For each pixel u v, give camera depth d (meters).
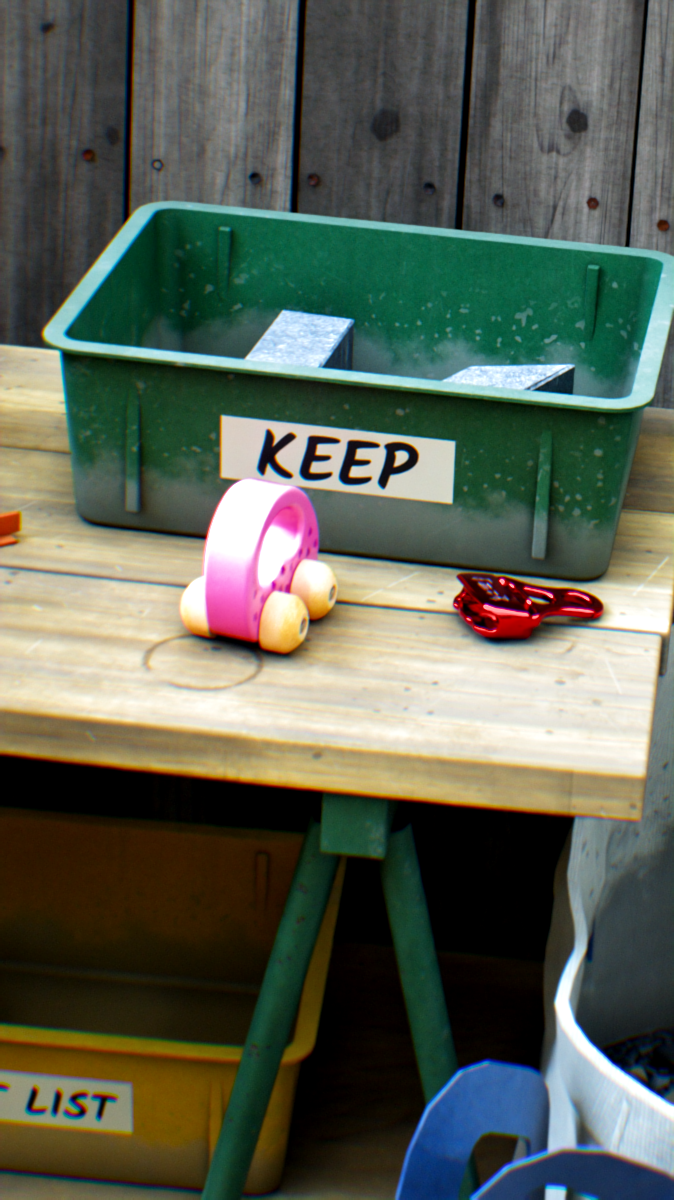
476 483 2.156
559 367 2.341
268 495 2.026
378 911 2.760
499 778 1.933
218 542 2.005
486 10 2.470
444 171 2.517
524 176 2.514
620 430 2.132
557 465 2.143
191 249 2.443
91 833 2.478
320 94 2.504
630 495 2.333
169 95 2.512
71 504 2.242
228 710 1.963
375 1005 2.514
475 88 2.492
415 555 2.186
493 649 2.074
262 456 2.167
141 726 1.940
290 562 2.073
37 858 2.485
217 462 2.174
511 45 2.478
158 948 2.504
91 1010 2.460
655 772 2.500
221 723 1.946
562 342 2.431
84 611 2.080
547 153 2.506
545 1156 1.708
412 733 1.953
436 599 2.140
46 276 2.576
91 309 2.238
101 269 2.289
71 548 2.172
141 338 2.389
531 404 2.126
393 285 2.433
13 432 2.358
